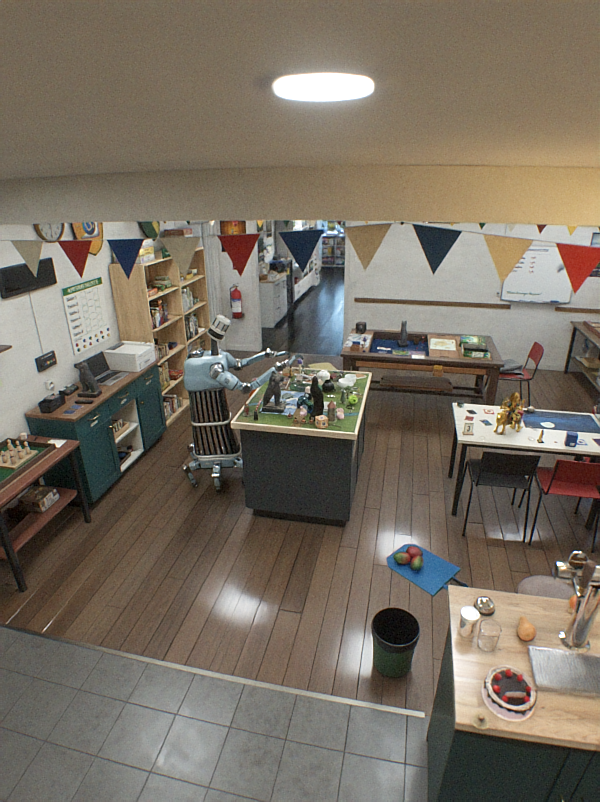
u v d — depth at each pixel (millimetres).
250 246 1914
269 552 3614
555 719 1498
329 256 16429
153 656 2790
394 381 5990
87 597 3204
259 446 3693
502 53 240
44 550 3627
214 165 1450
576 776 1548
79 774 2178
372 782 2156
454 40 221
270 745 2320
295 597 3209
